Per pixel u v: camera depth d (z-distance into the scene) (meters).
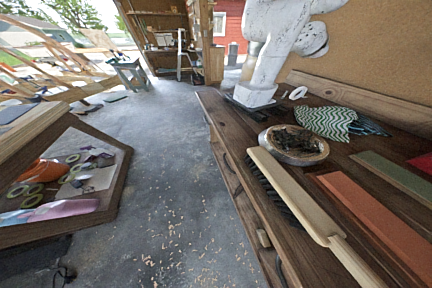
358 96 0.423
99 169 1.022
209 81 2.881
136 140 1.458
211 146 1.115
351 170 0.253
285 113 0.404
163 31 2.637
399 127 0.359
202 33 2.000
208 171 1.119
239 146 0.310
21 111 0.606
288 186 0.166
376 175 0.244
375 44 0.364
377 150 0.295
